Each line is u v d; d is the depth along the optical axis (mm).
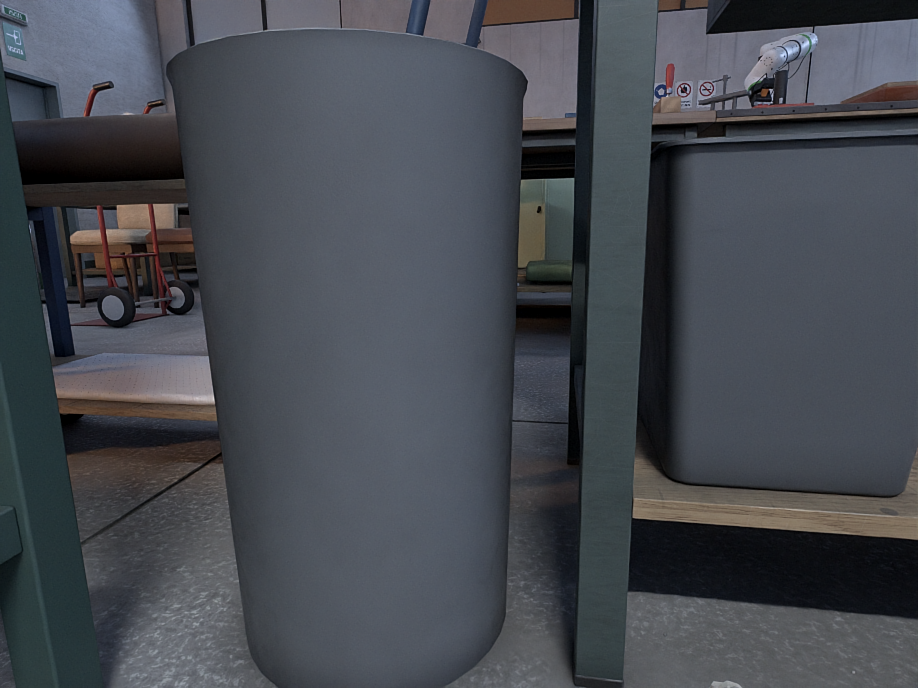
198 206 458
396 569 482
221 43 395
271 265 425
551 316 2900
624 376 461
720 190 432
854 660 555
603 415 471
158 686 534
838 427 463
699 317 460
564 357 1933
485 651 567
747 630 598
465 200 445
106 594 674
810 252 432
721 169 428
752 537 780
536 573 704
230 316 456
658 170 482
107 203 1160
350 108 395
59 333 1311
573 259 960
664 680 533
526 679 537
